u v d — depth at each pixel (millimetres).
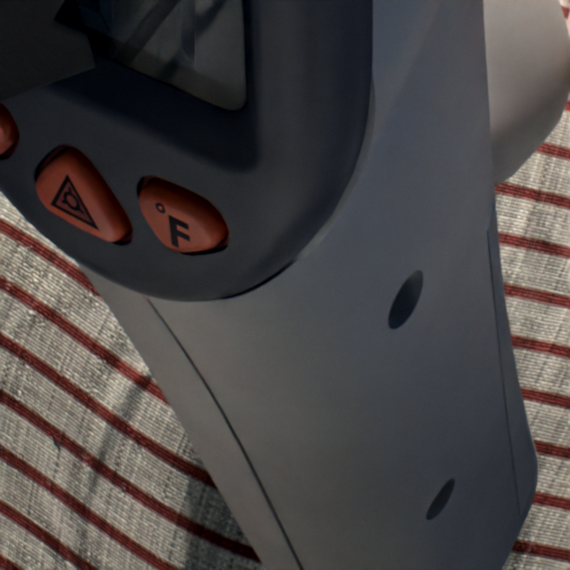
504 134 244
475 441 132
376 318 96
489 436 137
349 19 69
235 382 106
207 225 80
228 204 79
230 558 284
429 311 105
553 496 293
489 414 134
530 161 320
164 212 82
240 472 129
